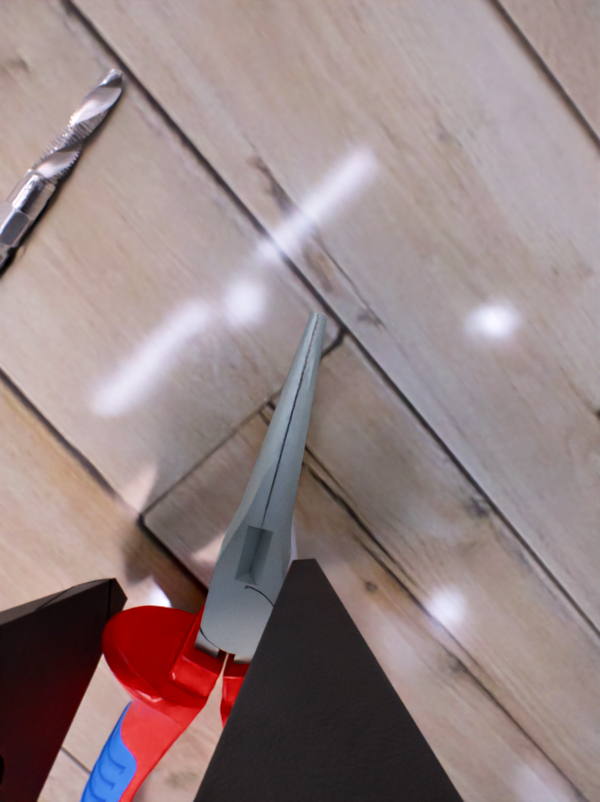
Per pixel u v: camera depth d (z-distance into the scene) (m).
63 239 0.087
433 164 0.083
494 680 0.103
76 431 0.095
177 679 0.079
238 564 0.077
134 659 0.080
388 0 0.078
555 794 0.108
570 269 0.085
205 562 0.099
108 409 0.093
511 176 0.083
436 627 0.100
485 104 0.081
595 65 0.079
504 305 0.087
